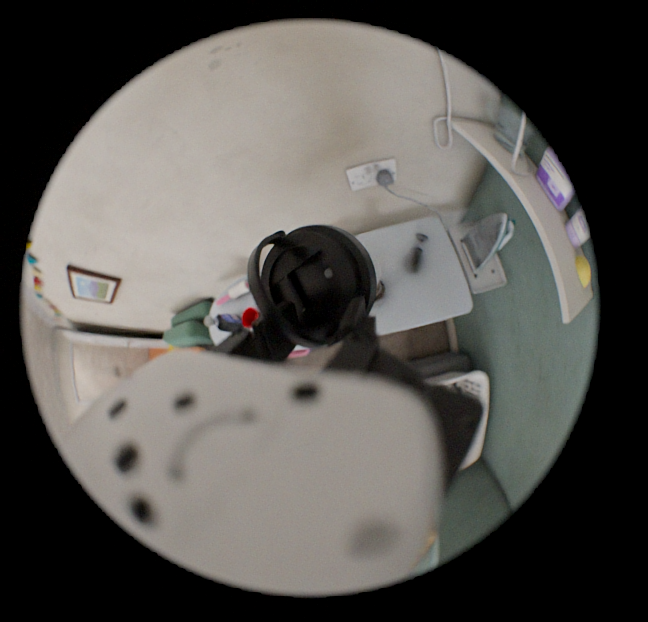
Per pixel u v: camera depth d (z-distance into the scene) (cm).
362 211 56.2
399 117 19.9
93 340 100.3
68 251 18.8
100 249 32.7
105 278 46.8
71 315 58.3
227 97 13.2
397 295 52.5
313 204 50.7
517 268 30.0
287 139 27.2
